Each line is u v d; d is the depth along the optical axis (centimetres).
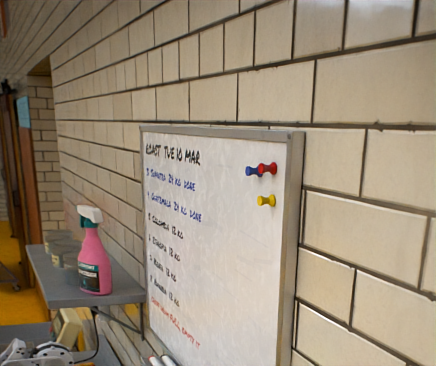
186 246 124.3
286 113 80.1
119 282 177.4
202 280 117.4
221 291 108.2
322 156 73.1
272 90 83.0
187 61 113.6
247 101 91.0
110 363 225.2
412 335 61.3
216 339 114.1
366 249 67.0
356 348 71.5
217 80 101.0
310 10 71.4
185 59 114.5
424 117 55.6
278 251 84.4
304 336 83.5
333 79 68.7
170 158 126.8
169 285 140.5
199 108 110.8
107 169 199.9
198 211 114.3
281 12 77.9
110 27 169.2
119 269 193.0
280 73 80.2
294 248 81.4
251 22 86.3
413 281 60.1
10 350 147.7
